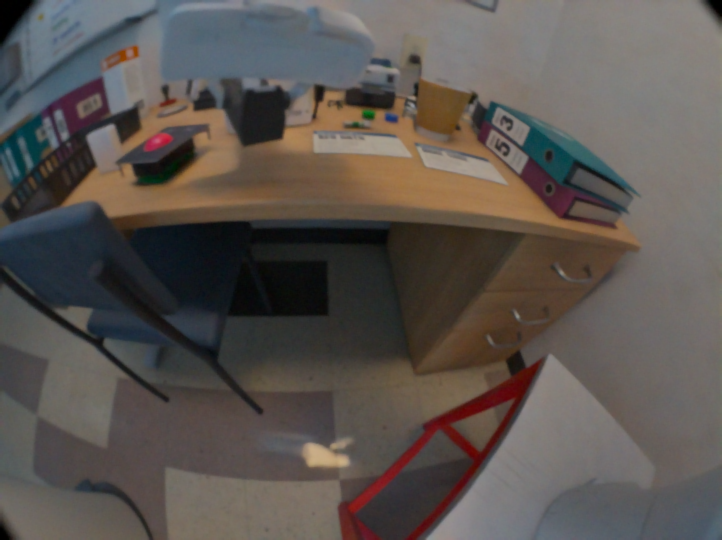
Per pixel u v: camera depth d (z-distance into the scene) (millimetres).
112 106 383
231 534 468
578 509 152
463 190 322
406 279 972
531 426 257
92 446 463
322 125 412
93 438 484
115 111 398
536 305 573
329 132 385
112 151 246
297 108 371
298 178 282
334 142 358
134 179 258
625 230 410
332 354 919
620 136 413
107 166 262
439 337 686
